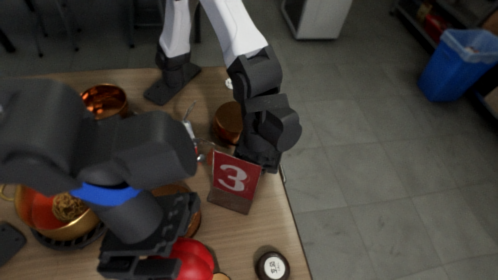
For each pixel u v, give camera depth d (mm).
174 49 691
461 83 2009
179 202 339
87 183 250
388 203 1568
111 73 856
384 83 2214
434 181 1694
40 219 538
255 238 602
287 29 2527
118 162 233
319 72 2206
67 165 208
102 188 258
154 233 305
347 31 2625
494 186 1723
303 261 585
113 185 263
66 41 2115
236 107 759
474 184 1714
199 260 368
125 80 844
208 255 385
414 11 2768
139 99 804
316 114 1925
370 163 1723
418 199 1604
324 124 1877
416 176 1702
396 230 1474
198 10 2046
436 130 1967
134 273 301
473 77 1970
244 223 619
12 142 179
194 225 566
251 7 2692
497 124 2100
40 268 514
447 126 2008
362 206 1539
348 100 2046
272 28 2510
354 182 1627
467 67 1857
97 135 245
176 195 342
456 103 2190
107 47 2111
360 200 1561
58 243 548
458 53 1803
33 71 1886
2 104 213
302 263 582
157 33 2280
